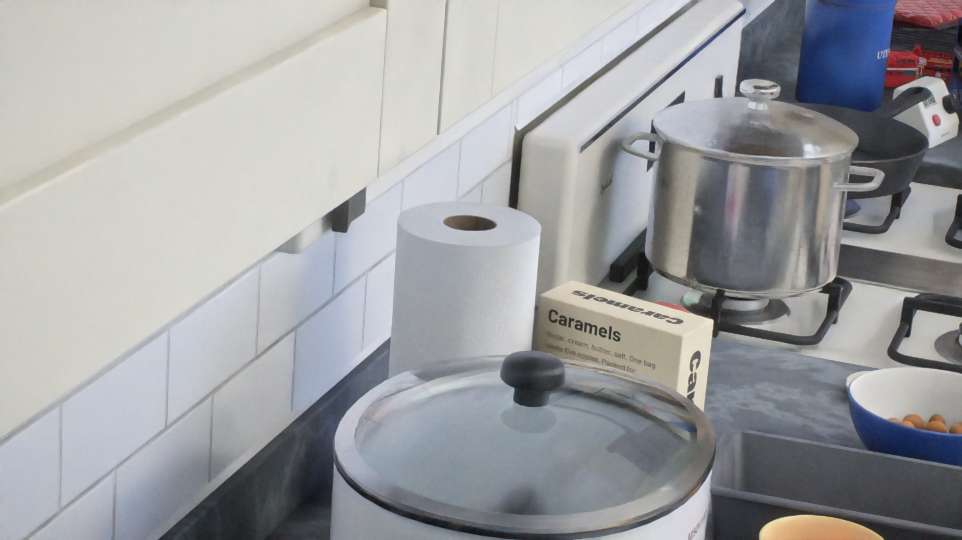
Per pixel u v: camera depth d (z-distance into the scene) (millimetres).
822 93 3113
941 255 2640
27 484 1393
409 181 1980
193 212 758
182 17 743
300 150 840
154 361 1539
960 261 2624
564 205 2267
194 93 762
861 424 1924
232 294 1648
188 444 1618
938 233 2720
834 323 2390
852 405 1935
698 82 2734
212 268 781
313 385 1839
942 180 2916
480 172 2173
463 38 999
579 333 1807
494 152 2206
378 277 1945
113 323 715
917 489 1815
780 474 1842
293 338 1779
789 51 3441
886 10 3083
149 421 1548
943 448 1882
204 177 762
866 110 3120
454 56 991
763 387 2134
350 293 1885
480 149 2161
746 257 2302
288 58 816
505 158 2245
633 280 2431
